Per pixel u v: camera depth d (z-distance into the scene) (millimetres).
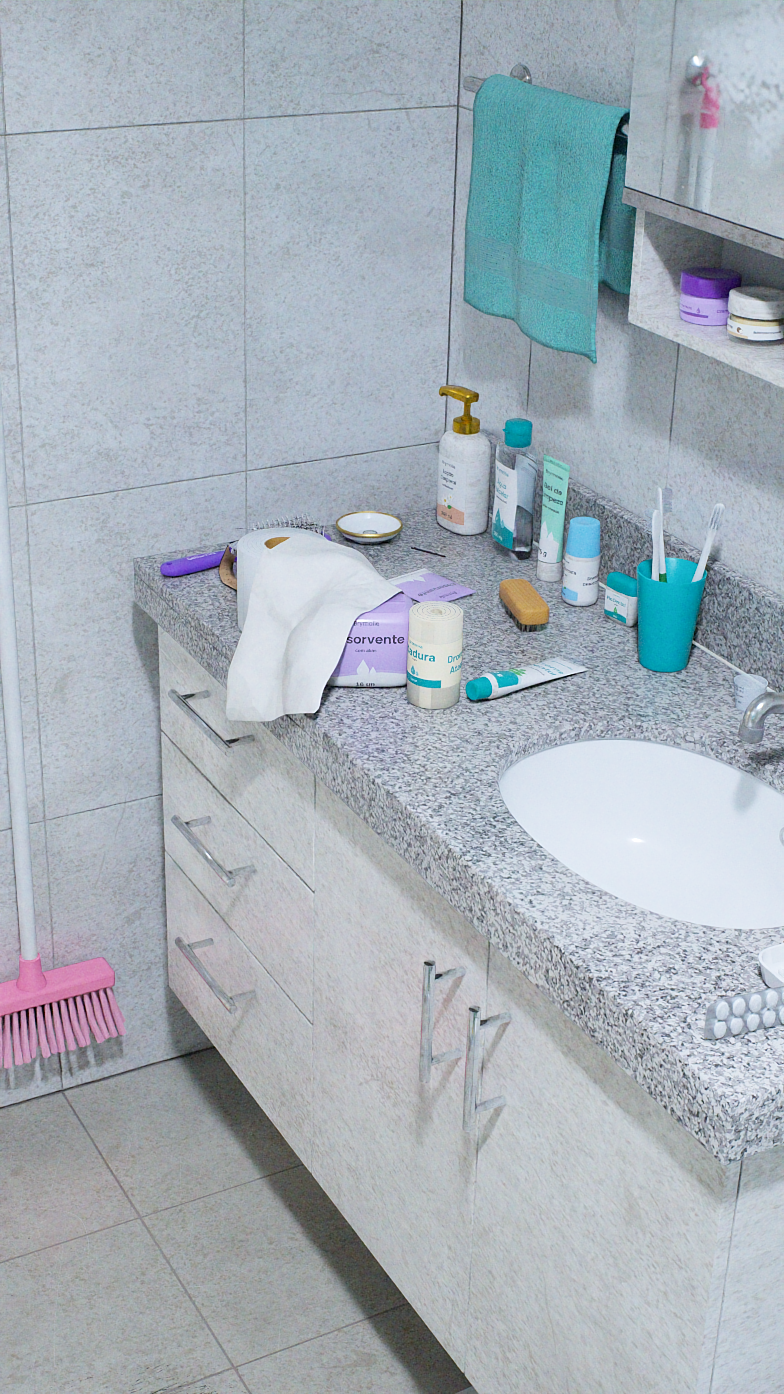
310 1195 2602
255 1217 2559
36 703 2513
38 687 2504
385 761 1917
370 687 2068
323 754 1982
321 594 2077
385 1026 2030
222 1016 2478
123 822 2653
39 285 2287
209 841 2395
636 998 1562
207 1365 2320
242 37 2284
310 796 2089
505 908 1698
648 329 1996
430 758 1926
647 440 2235
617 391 2270
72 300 2315
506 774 1961
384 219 2474
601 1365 1748
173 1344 2349
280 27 2302
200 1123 2732
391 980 1994
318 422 2548
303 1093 2277
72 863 2639
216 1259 2485
